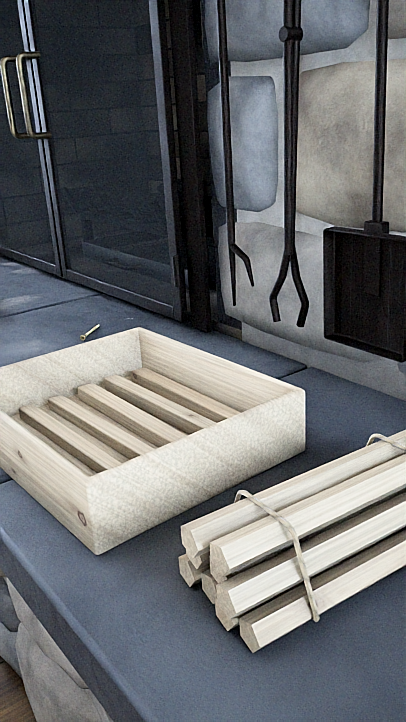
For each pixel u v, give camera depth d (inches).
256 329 40.38
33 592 21.22
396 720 15.24
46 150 51.39
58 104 48.19
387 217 29.64
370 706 15.62
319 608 17.87
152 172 77.25
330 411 30.25
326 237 29.08
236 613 16.73
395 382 32.64
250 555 17.26
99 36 41.40
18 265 63.13
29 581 21.25
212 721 15.49
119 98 41.47
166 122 37.87
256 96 34.24
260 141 34.86
